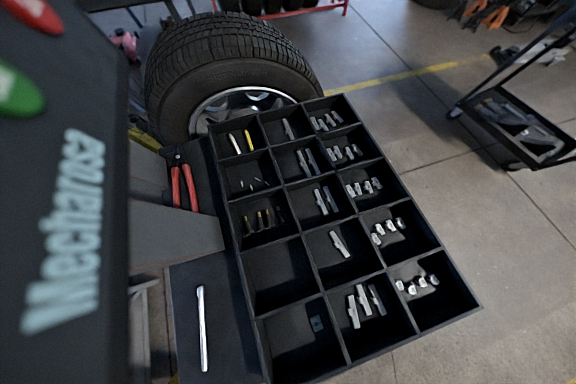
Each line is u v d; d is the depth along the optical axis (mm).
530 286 1056
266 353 260
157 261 168
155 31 1739
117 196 121
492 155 1419
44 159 88
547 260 1111
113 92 152
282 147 396
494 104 1391
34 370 63
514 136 1280
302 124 455
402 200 334
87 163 109
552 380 887
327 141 434
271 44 365
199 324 293
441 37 2046
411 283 314
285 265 327
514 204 1258
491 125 1276
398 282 309
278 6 1904
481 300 1031
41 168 86
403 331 268
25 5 99
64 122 104
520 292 1044
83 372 75
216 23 348
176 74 338
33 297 69
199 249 245
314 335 286
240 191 385
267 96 602
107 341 87
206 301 305
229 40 335
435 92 1697
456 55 1917
